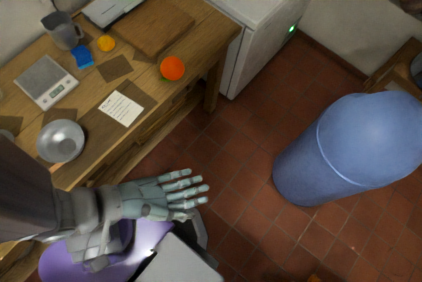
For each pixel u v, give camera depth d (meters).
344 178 1.255
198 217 1.657
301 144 1.520
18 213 0.222
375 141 1.059
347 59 2.348
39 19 1.173
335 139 1.182
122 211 0.437
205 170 1.977
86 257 0.578
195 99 1.951
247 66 1.838
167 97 1.175
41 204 0.279
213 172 1.977
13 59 1.173
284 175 1.782
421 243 1.929
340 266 1.828
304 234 1.884
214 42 1.301
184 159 1.992
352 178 1.228
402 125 1.029
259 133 2.123
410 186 2.082
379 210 1.992
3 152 0.221
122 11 1.245
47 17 1.114
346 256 1.855
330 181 1.368
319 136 1.306
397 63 1.704
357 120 1.102
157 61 1.234
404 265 1.863
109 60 1.212
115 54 1.226
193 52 1.270
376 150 1.065
